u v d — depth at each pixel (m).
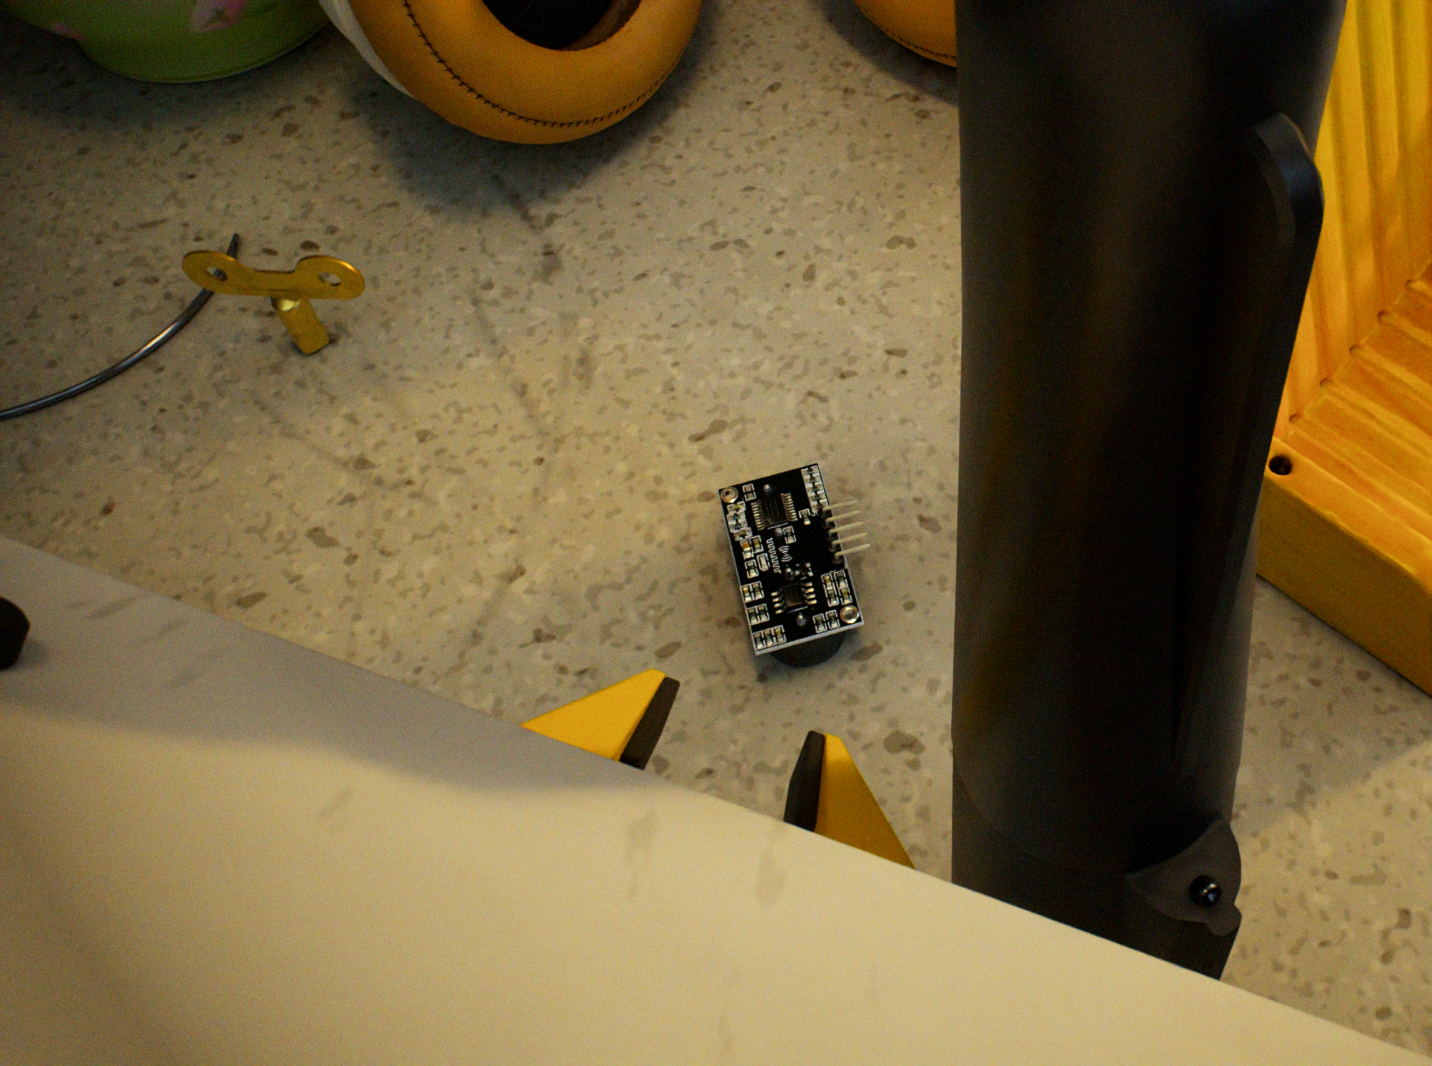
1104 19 0.077
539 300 0.364
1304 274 0.087
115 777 0.061
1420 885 0.286
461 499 0.335
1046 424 0.105
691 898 0.071
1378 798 0.295
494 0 0.362
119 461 0.342
